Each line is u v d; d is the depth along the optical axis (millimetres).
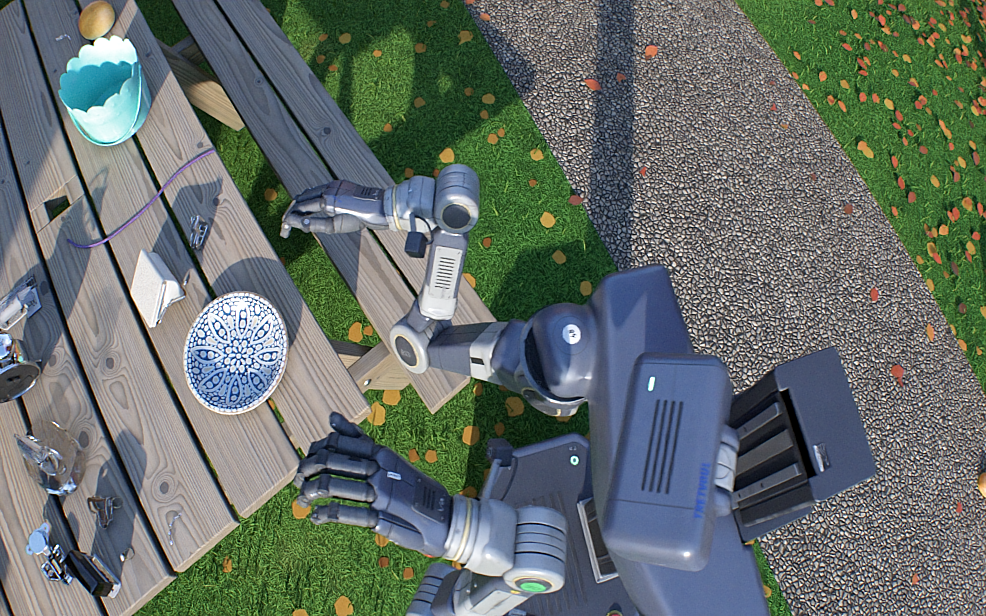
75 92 1157
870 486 1801
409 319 1054
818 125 2323
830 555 1715
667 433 564
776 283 2038
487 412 1814
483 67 2273
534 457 1525
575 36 2367
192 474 973
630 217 2083
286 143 1573
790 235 2114
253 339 1060
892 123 2384
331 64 2236
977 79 2594
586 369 808
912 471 1826
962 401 1932
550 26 2377
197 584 1569
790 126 2303
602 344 798
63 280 1076
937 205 2247
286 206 2007
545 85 2261
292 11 2328
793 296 2026
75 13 1333
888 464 1831
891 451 1848
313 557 1629
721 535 707
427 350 1059
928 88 2505
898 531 1750
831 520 1755
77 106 1167
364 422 1776
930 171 2311
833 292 2046
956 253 2154
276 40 1701
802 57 2462
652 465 558
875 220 2179
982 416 1916
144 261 1031
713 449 542
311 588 1599
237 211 1154
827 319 2005
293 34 2283
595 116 2227
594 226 2059
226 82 1636
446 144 2135
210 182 1173
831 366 611
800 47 2484
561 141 2173
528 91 2245
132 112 1165
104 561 904
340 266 1458
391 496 563
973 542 1744
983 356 2008
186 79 1773
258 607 1553
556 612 1396
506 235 2024
